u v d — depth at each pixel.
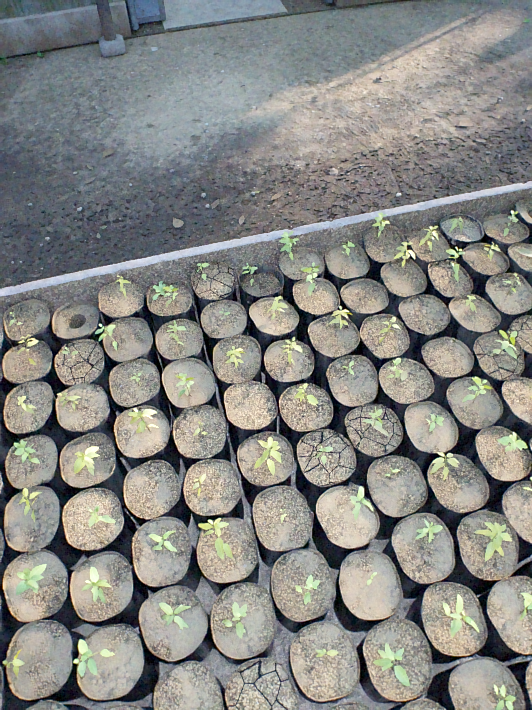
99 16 2.474
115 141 2.174
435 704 0.901
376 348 1.336
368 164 2.065
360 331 1.354
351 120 2.239
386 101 2.315
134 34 2.705
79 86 2.437
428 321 1.371
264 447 1.192
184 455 1.174
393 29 2.715
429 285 1.465
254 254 1.524
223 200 1.954
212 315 1.412
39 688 0.925
